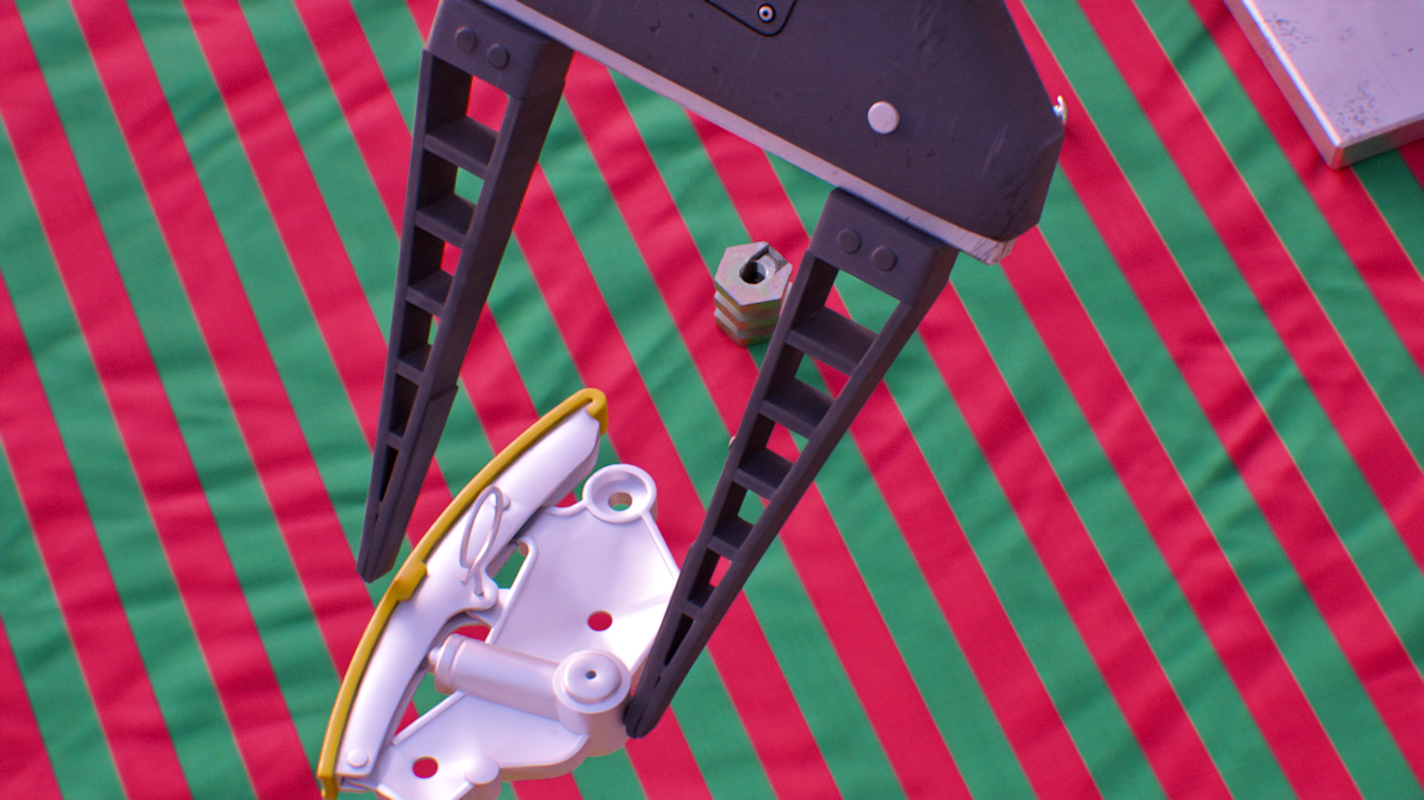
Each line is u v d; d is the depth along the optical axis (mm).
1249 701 952
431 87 608
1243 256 1034
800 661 959
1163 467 993
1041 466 993
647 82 592
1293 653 960
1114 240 1037
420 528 982
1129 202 1045
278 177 1050
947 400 1006
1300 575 973
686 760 942
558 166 1053
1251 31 1072
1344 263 1032
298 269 1032
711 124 1061
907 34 560
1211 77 1071
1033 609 968
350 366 1013
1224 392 1007
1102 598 969
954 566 975
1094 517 984
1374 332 1019
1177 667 957
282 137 1059
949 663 958
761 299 995
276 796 936
